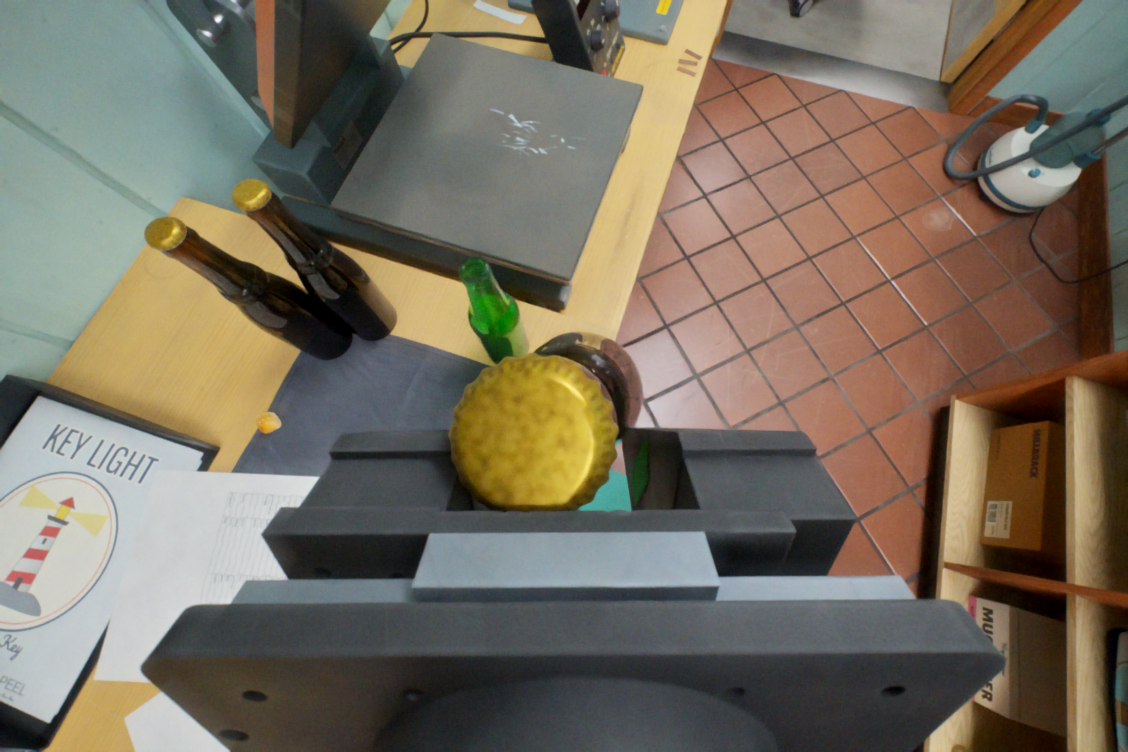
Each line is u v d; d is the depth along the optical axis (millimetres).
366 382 526
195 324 550
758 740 54
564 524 63
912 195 1636
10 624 445
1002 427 1263
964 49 1691
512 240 608
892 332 1469
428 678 51
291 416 514
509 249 603
